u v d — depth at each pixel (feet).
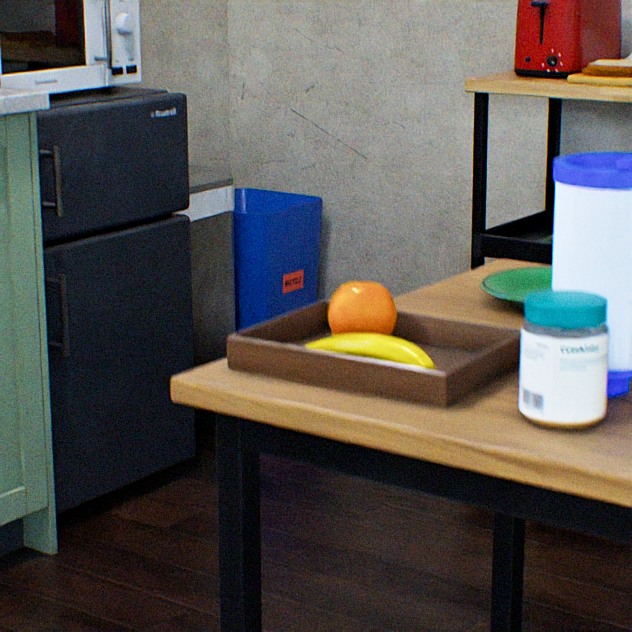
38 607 9.288
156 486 11.263
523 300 5.953
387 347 5.154
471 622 9.069
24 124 9.322
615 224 4.751
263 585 9.583
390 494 11.090
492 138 12.564
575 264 4.842
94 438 10.541
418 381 4.910
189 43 13.524
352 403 4.930
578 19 10.801
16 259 9.426
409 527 10.487
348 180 13.489
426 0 12.663
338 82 13.340
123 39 10.784
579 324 4.585
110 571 9.797
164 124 10.668
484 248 11.256
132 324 10.692
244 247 12.876
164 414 11.112
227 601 5.432
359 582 9.621
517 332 5.359
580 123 12.077
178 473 11.526
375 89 13.132
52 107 10.036
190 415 11.356
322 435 4.893
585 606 9.274
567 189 4.821
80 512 10.774
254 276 12.913
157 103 10.579
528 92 10.741
